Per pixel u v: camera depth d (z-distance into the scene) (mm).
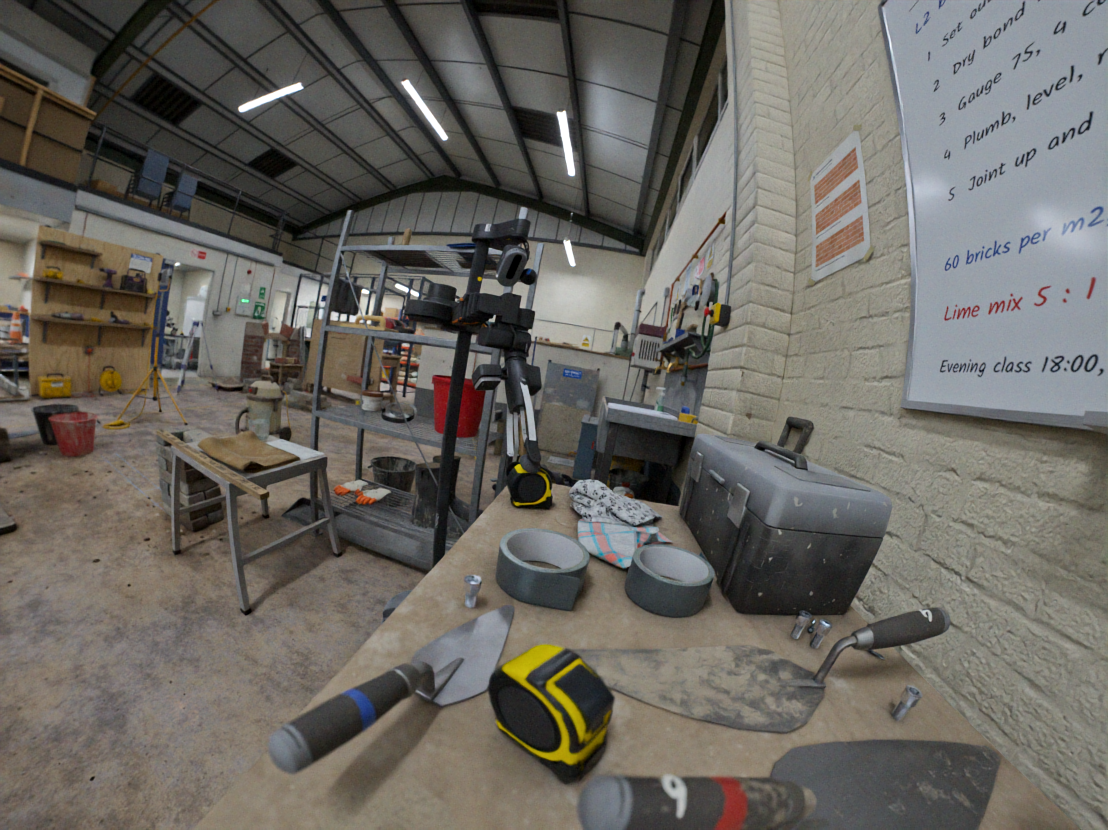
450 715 191
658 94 3237
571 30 2725
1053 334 191
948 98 281
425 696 197
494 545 472
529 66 3604
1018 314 238
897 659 240
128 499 1049
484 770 151
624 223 8056
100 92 2094
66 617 430
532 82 3967
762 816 80
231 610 825
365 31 3171
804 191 905
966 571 280
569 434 4557
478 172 8122
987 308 288
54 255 1475
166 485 1084
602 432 2168
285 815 84
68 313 1654
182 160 4390
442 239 8901
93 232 2127
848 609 359
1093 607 119
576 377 4590
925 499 397
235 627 767
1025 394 229
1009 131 202
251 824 73
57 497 776
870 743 149
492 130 5775
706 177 2401
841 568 338
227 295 4807
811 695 215
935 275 393
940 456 381
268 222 8176
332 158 6654
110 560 693
